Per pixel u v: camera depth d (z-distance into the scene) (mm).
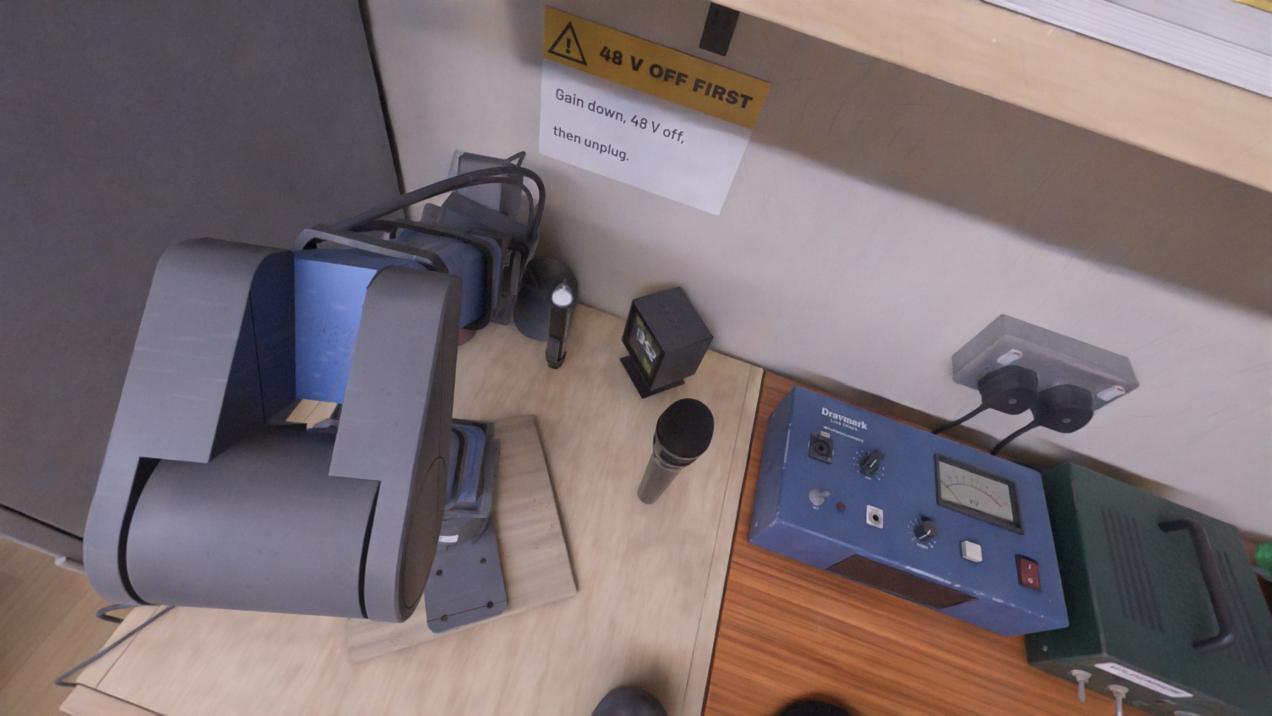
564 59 495
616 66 486
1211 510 717
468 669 473
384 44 539
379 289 177
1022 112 423
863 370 702
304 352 205
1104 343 565
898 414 751
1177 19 139
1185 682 485
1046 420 576
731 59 455
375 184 612
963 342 618
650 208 600
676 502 596
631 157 554
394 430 171
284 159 471
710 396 685
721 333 727
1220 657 505
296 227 514
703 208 577
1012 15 145
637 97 502
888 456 581
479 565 503
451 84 552
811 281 614
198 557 159
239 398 173
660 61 471
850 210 531
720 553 573
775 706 500
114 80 322
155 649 441
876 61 425
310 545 163
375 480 174
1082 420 561
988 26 148
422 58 539
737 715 491
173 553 158
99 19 305
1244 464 638
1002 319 567
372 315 175
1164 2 147
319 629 469
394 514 167
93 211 336
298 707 437
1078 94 154
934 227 520
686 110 499
